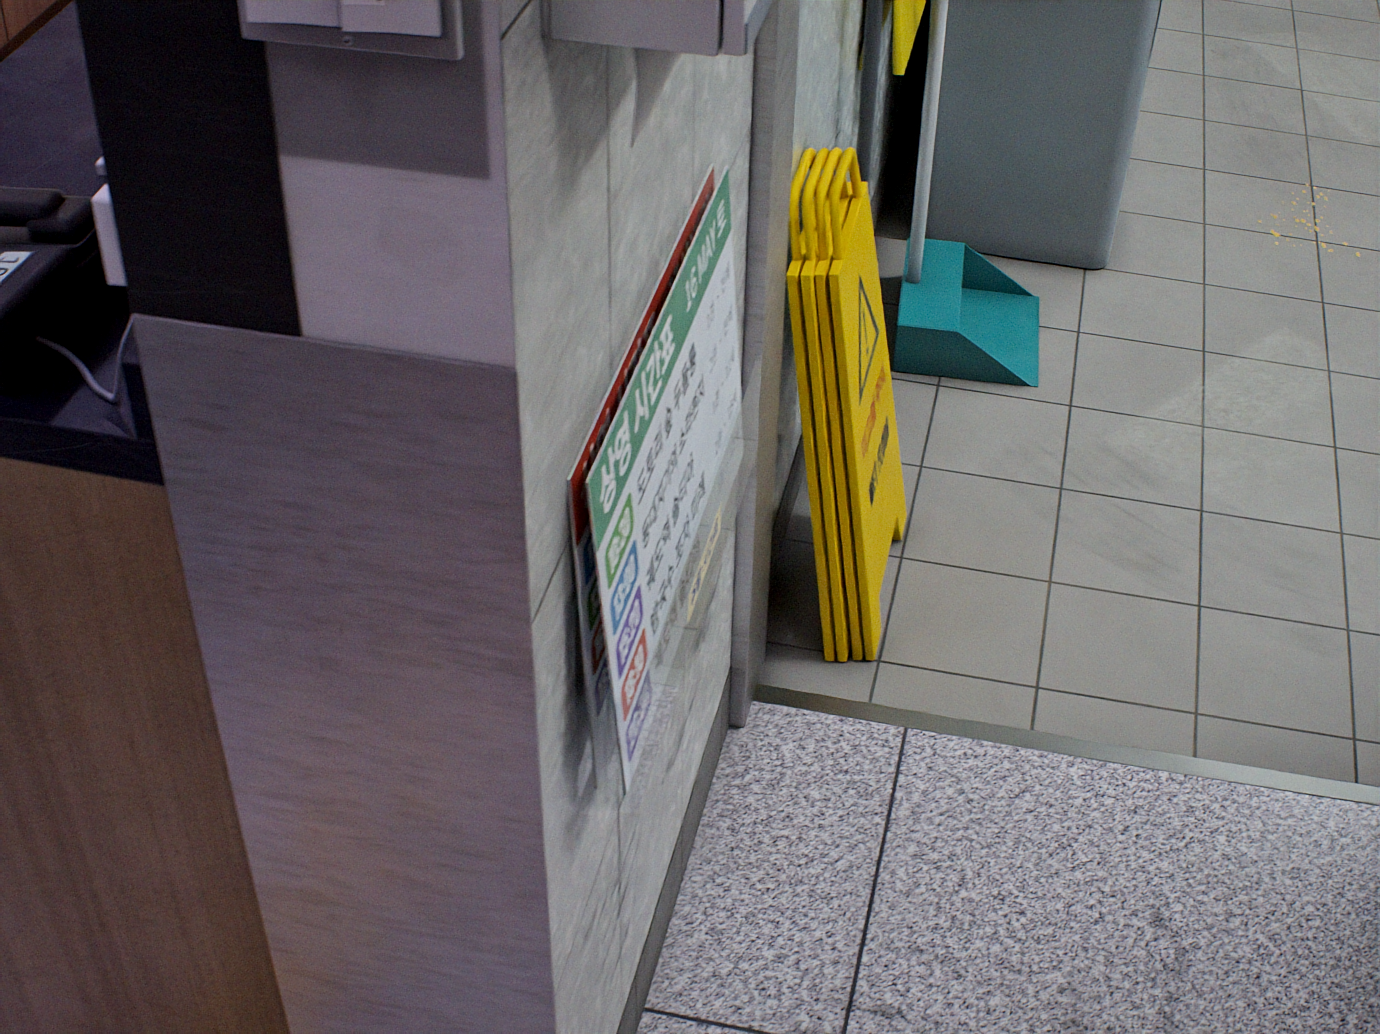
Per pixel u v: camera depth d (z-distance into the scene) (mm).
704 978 1903
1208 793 2111
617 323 1268
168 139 986
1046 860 2032
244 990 1510
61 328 1216
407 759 1260
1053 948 1937
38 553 1226
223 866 1402
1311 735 2184
